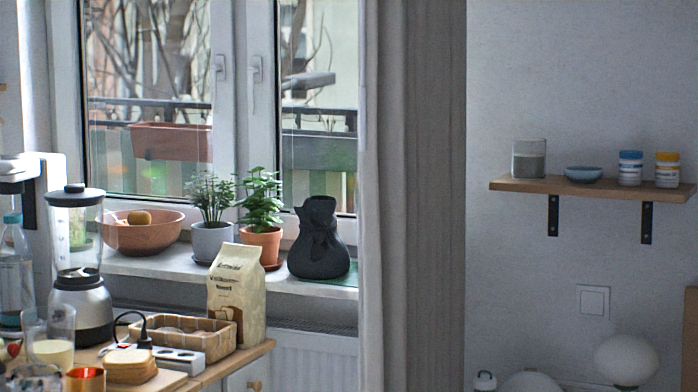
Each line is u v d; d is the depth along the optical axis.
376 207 2.407
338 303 3.311
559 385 3.086
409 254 2.558
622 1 2.885
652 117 2.899
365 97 2.383
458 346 2.843
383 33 2.402
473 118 3.076
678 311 2.947
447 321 2.780
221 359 2.964
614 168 2.954
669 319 2.959
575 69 2.954
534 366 3.115
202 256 3.307
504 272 3.108
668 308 2.955
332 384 3.211
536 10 2.969
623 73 2.910
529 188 2.879
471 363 3.183
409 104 2.502
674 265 2.933
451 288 2.800
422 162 2.573
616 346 2.822
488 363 3.164
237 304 3.014
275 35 3.407
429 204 2.635
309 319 3.355
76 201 2.994
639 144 2.921
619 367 2.800
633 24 2.883
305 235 3.170
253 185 3.232
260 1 3.373
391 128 2.430
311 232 3.159
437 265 2.705
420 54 2.530
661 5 2.851
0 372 2.303
